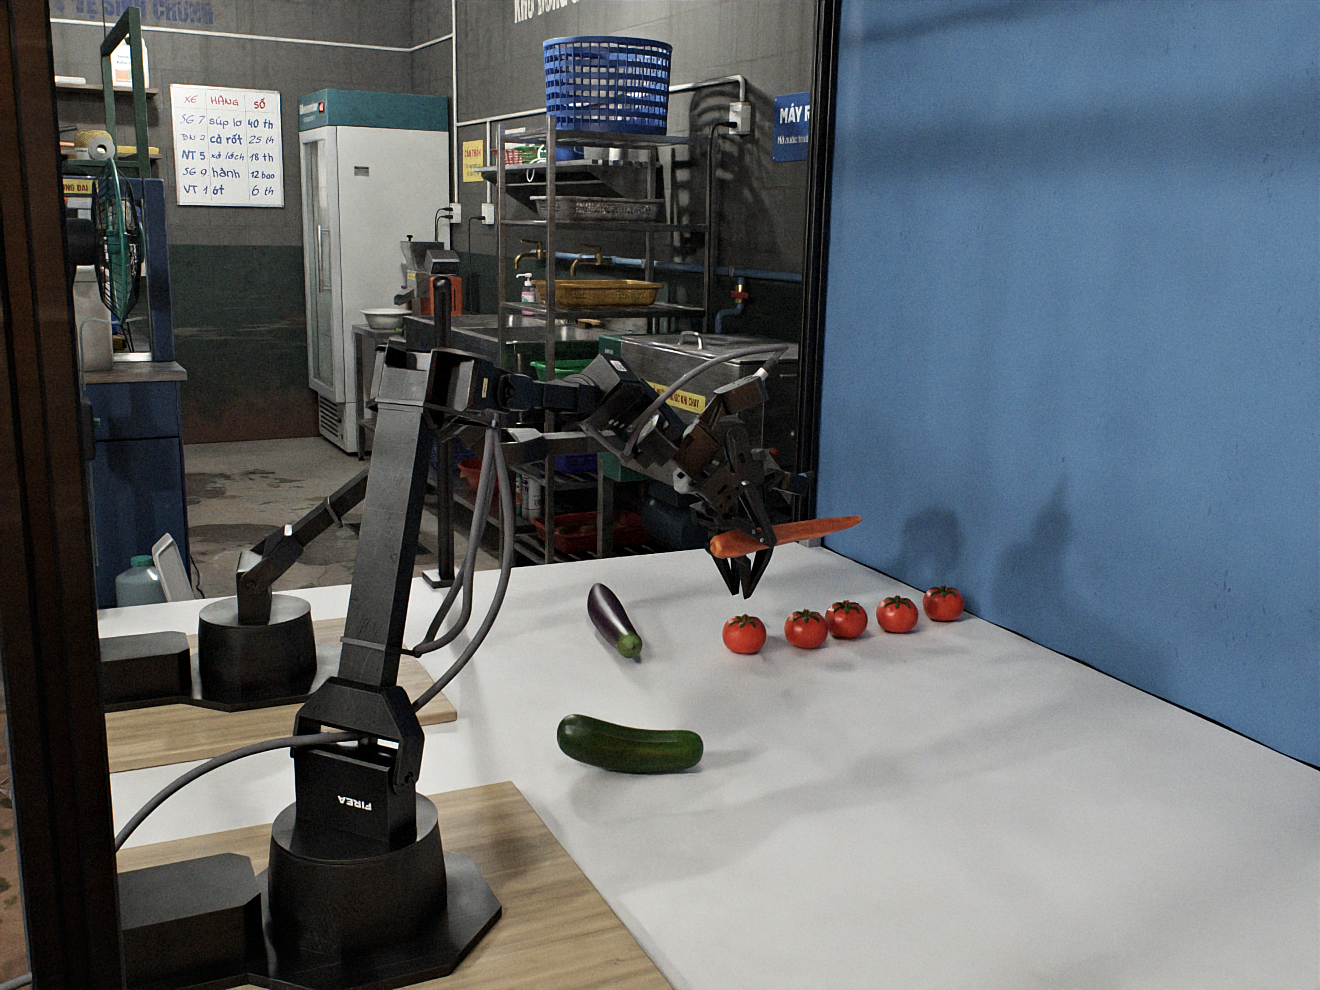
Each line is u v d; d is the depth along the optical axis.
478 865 1.048
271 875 0.932
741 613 1.780
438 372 0.938
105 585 3.742
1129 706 1.467
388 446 0.941
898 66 1.878
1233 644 1.400
